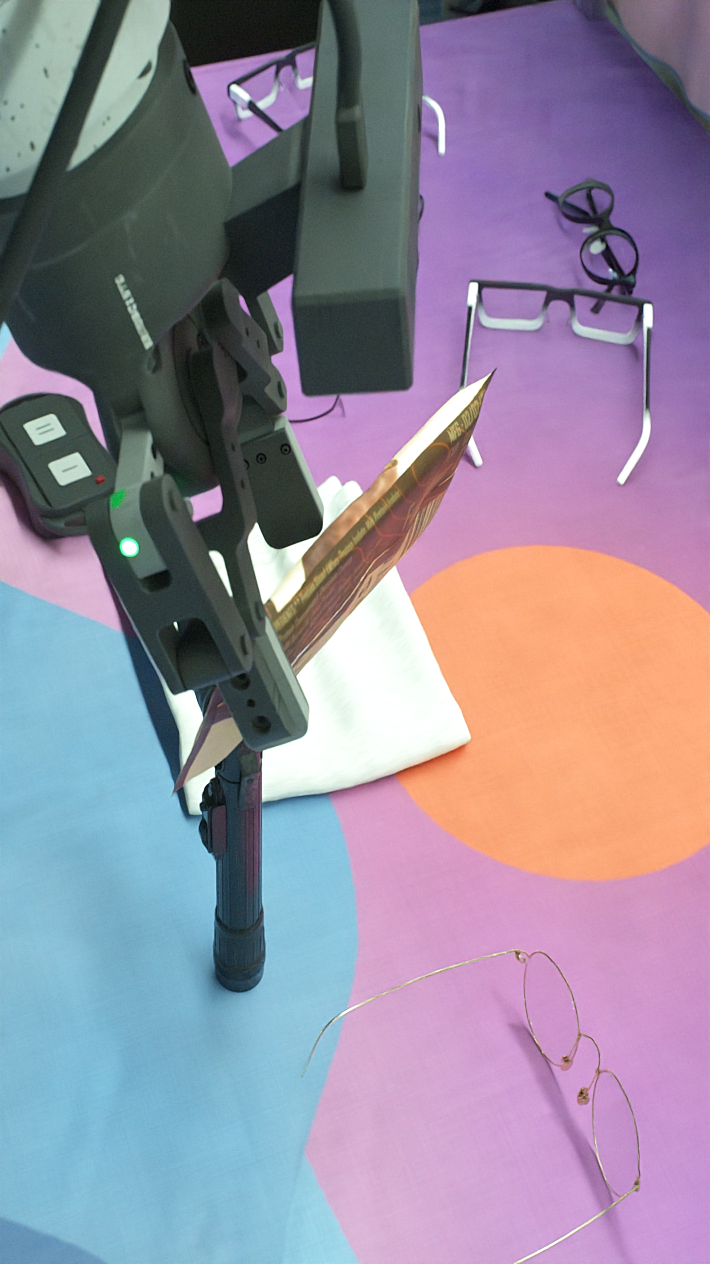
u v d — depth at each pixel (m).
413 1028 0.959
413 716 1.084
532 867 1.034
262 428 0.618
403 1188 0.897
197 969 0.979
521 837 1.049
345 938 0.997
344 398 1.315
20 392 1.306
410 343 0.479
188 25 1.991
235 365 0.582
